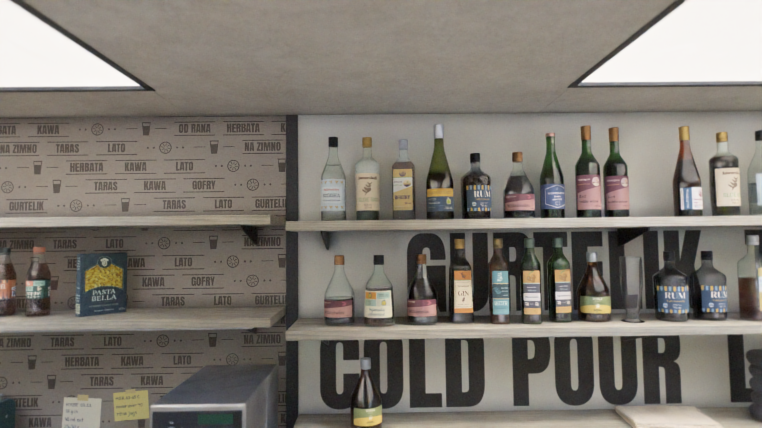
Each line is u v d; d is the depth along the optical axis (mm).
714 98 1536
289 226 1415
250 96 1455
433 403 1627
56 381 1616
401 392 1627
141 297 1635
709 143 1689
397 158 1673
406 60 1177
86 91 1379
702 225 1430
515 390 1632
